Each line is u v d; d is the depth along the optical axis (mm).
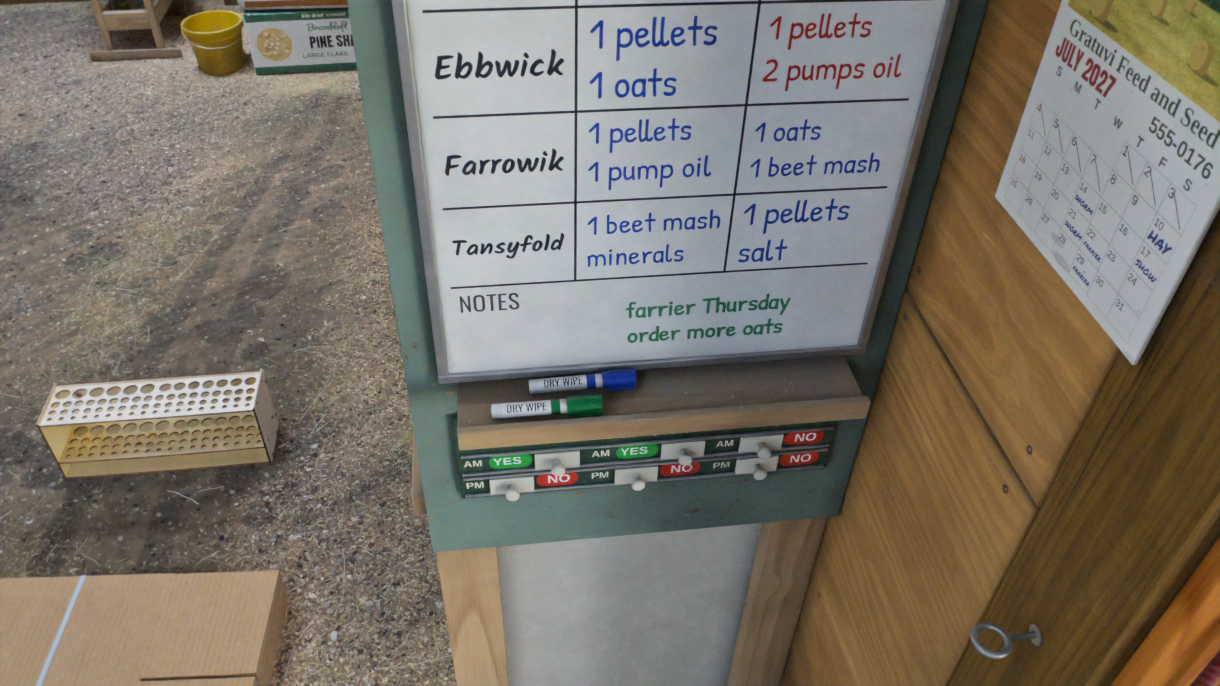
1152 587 714
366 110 879
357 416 2638
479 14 821
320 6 4106
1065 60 762
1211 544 681
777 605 1583
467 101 873
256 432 2490
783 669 1730
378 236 3312
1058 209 786
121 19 4259
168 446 2447
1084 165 747
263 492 2423
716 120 919
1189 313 656
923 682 1137
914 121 948
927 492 1095
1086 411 784
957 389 1006
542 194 949
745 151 946
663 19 845
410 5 808
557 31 840
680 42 861
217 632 1993
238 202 3461
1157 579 708
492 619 1502
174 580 2091
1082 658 808
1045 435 845
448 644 2104
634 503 1310
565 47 850
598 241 996
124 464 2470
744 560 1601
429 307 1021
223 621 2014
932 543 1090
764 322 1102
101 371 2753
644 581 1604
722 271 1044
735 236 1014
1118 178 707
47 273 3110
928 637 1116
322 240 3286
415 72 848
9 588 2060
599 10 832
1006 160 879
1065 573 827
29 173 3591
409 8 809
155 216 3377
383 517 2370
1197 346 650
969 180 950
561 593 1596
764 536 1476
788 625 1630
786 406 1082
